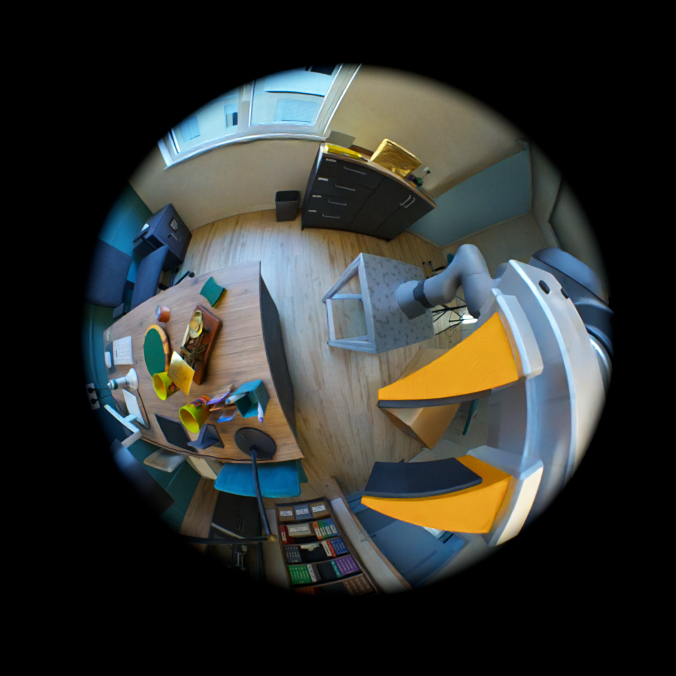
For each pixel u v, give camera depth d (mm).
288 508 583
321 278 1180
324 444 1084
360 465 1229
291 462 446
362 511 1123
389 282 537
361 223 1132
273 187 660
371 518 854
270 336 516
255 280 334
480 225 999
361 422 1266
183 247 452
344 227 1176
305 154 379
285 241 1043
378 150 316
